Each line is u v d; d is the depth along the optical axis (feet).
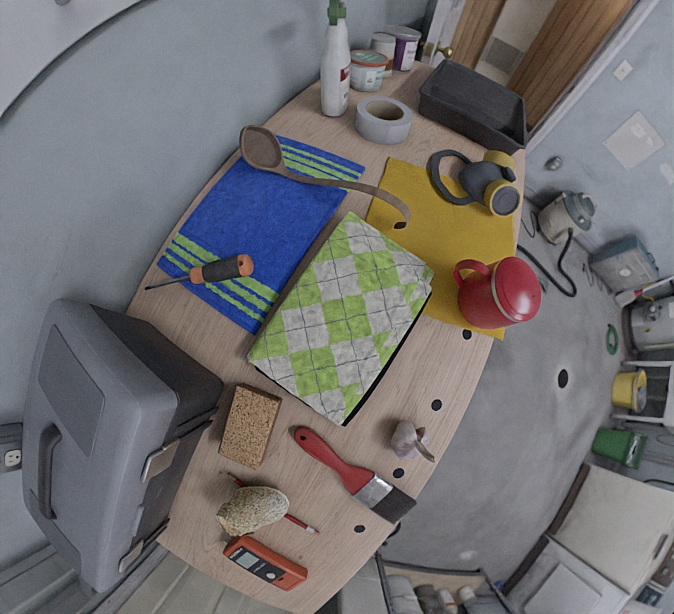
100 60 0.291
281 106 1.401
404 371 1.015
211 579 1.905
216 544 0.795
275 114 1.339
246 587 0.724
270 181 1.189
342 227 1.036
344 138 1.283
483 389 3.734
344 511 0.873
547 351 3.873
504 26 2.529
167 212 1.089
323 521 0.859
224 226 1.131
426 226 1.157
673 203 1.463
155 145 0.775
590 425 3.470
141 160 0.754
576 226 3.326
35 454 0.336
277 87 1.221
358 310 0.960
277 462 0.922
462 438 3.554
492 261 1.128
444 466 3.448
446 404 0.984
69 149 0.410
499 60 3.570
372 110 1.251
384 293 0.972
